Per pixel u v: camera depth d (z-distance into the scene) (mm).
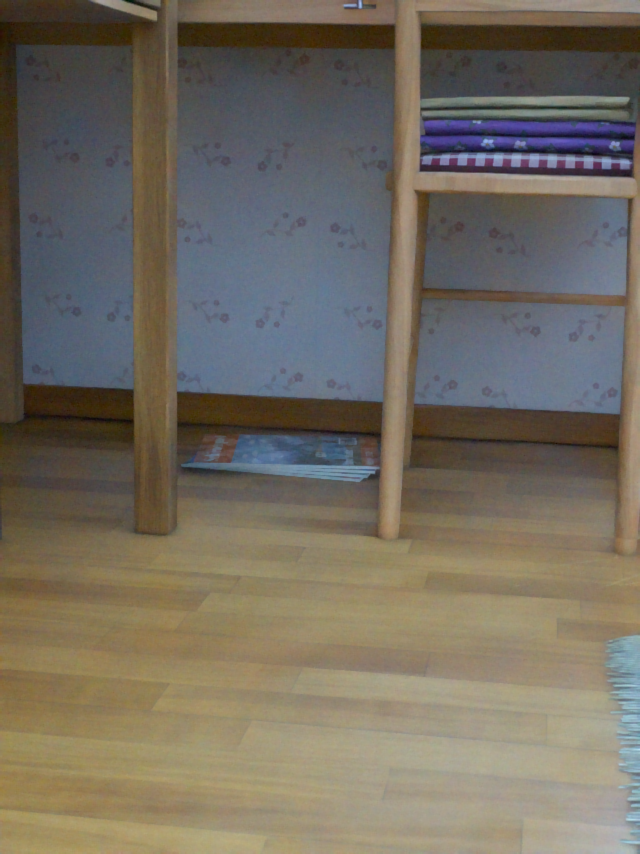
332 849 994
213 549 1710
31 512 1858
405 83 1677
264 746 1160
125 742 1162
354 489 2019
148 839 1003
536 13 1714
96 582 1574
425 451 2276
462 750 1161
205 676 1307
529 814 1052
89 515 1850
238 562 1660
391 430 1750
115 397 2462
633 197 1678
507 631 1446
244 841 1003
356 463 2110
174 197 1706
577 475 2134
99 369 2472
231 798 1067
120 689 1272
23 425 2409
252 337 2416
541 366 2345
